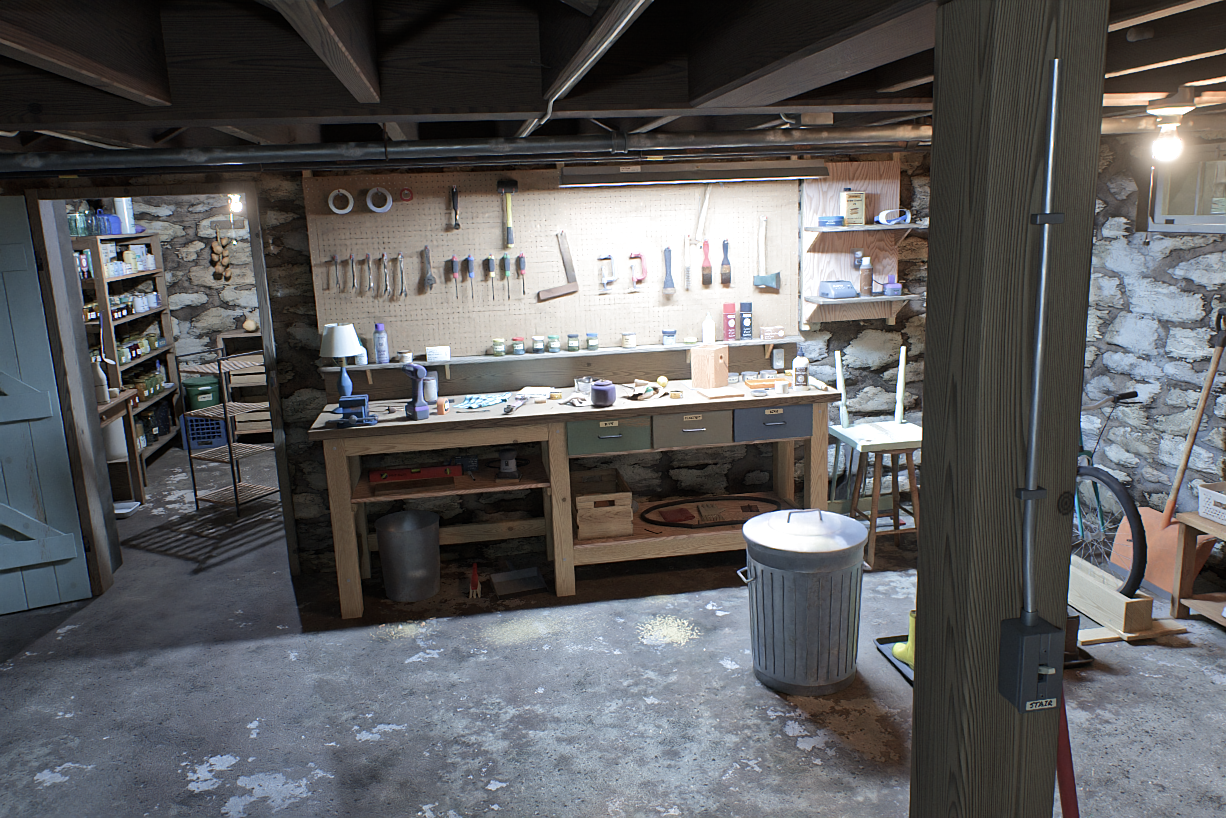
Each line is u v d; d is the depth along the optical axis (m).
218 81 2.043
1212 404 4.213
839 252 4.861
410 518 4.584
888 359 5.083
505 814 2.820
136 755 3.209
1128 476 4.794
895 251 4.911
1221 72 2.286
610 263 4.667
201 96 2.044
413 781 3.002
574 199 4.573
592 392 4.243
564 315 4.681
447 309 4.578
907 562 4.639
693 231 4.705
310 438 4.006
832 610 3.343
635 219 4.643
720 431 4.338
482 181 4.482
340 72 1.647
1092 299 4.935
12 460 4.306
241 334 7.365
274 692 3.601
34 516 4.385
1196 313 4.243
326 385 4.557
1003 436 1.119
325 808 2.882
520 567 4.768
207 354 7.780
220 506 5.986
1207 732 3.103
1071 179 1.066
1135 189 4.598
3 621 4.352
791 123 2.807
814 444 4.451
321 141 4.331
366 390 4.595
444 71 2.117
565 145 2.581
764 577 3.393
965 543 1.157
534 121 2.529
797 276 4.845
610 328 4.793
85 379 4.722
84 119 2.021
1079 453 4.006
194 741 3.282
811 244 4.754
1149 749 3.021
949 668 1.220
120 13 1.752
